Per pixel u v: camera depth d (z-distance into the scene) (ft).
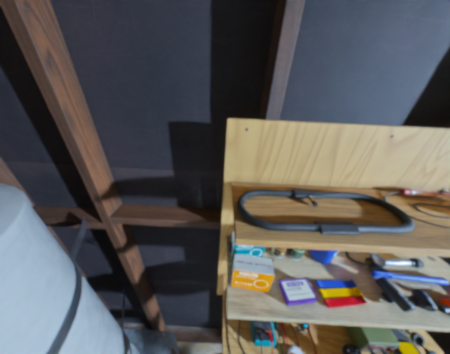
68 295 1.186
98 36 1.319
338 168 1.470
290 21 1.023
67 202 2.266
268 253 1.781
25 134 1.773
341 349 1.739
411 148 1.352
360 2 1.169
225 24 1.255
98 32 1.306
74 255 1.609
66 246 2.791
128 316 4.269
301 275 1.575
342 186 1.567
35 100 1.589
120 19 1.261
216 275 3.100
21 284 0.852
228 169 1.514
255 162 1.467
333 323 1.271
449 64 1.334
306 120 1.598
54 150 1.860
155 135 1.728
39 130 1.744
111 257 2.913
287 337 1.808
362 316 1.296
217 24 1.257
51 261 1.091
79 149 1.531
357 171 1.479
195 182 2.020
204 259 2.847
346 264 1.700
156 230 2.501
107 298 3.766
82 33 1.313
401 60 1.332
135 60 1.394
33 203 2.288
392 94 1.458
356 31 1.250
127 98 1.551
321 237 0.981
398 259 1.779
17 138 1.800
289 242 0.944
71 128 1.438
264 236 0.970
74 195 2.196
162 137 1.737
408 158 1.398
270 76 1.245
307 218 1.131
